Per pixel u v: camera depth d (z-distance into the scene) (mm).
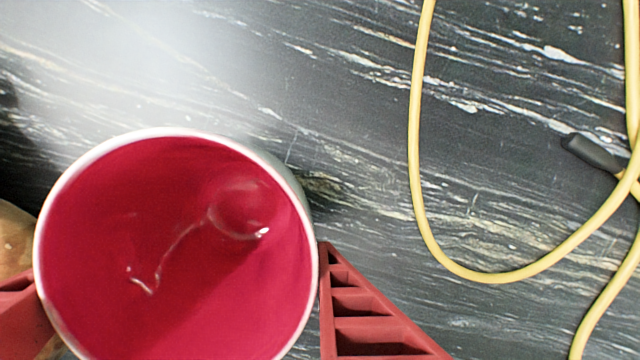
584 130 187
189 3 173
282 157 185
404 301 199
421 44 173
